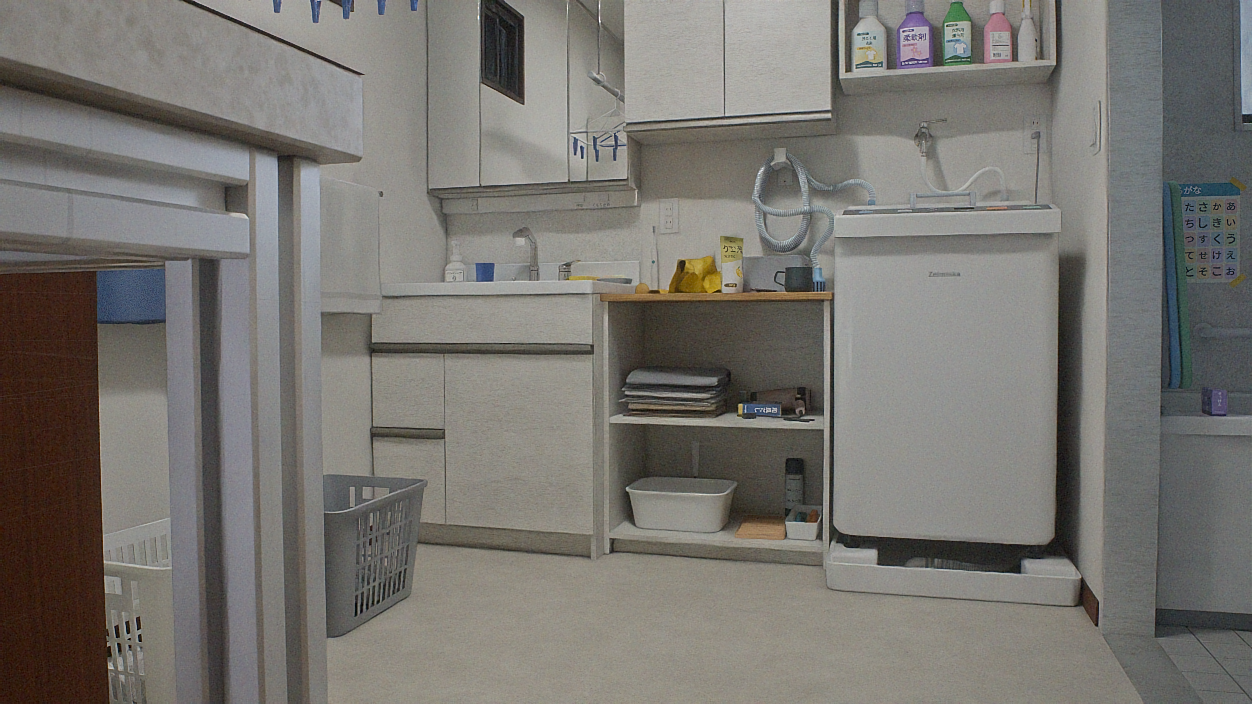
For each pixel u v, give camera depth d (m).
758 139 3.115
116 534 1.834
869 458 2.455
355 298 2.734
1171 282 2.095
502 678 1.861
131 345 2.029
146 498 2.071
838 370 2.488
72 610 0.703
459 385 2.870
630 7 2.984
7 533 0.650
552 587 2.494
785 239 3.098
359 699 1.753
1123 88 2.031
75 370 0.707
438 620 2.220
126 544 1.855
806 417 2.817
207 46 0.236
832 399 2.748
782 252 3.062
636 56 2.983
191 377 0.277
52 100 0.203
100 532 0.730
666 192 3.213
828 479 2.646
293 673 0.294
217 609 0.284
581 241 3.304
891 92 2.984
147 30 0.217
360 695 1.772
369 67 2.948
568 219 3.316
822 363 3.053
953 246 2.378
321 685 0.300
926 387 2.407
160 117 0.233
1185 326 2.090
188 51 0.230
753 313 3.116
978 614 2.235
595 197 3.234
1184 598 2.092
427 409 2.905
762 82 2.867
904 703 1.724
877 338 2.441
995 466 2.362
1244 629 2.076
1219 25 2.697
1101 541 2.115
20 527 0.660
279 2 2.214
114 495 1.983
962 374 2.380
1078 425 2.415
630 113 2.994
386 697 1.764
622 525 2.944
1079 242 2.411
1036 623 2.161
